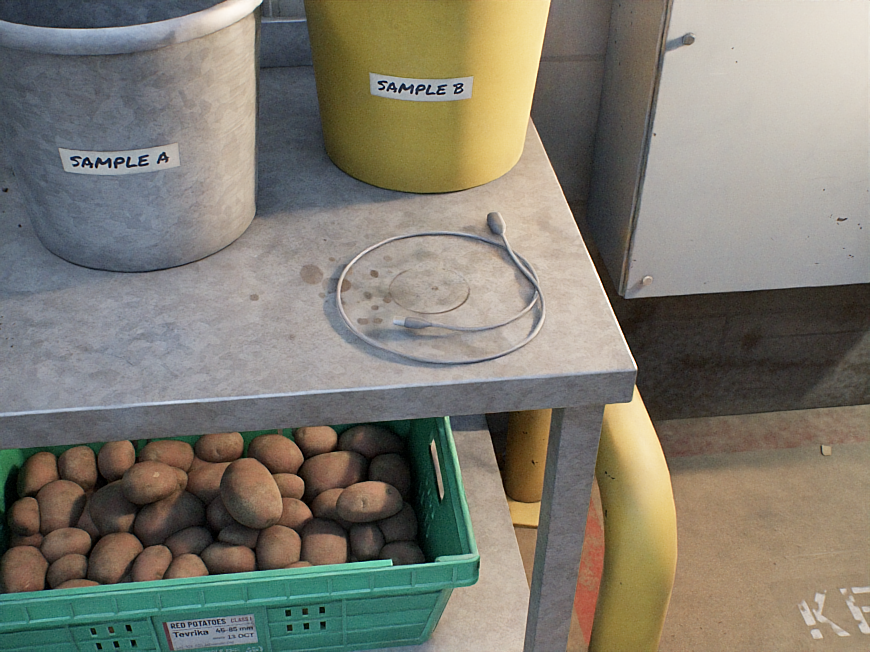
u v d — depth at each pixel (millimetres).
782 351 1883
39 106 943
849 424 1950
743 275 1508
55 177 994
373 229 1127
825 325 1859
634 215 1438
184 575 1354
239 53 982
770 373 1910
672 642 1594
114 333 991
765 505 1801
